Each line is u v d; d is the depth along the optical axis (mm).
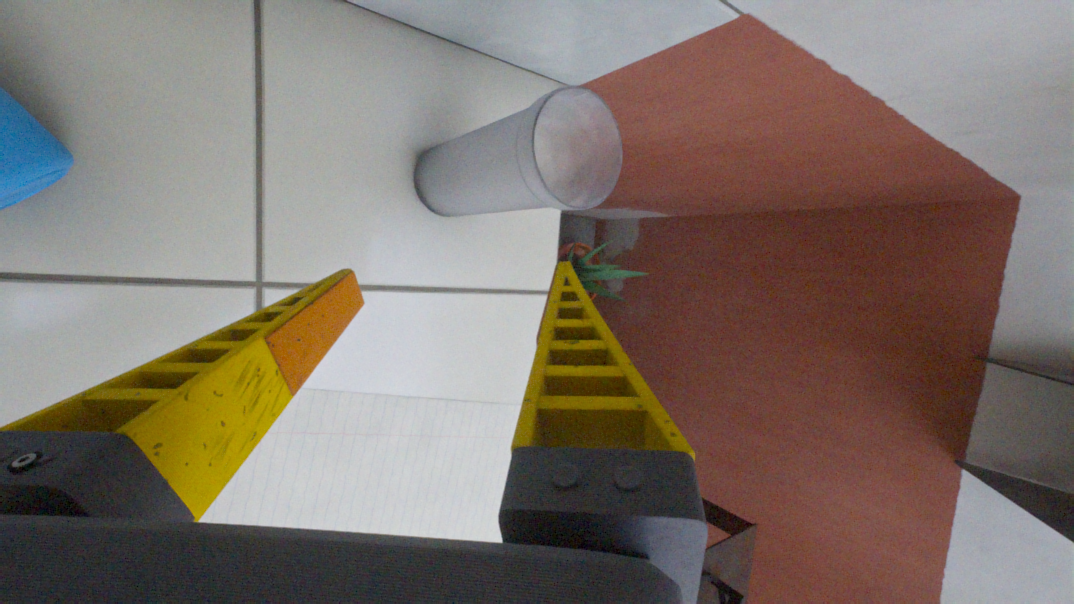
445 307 339
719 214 1105
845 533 889
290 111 264
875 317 845
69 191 218
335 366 299
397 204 307
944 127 425
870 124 428
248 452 116
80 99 216
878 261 841
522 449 75
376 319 310
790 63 319
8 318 213
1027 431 696
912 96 362
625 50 304
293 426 288
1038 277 685
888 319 829
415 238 318
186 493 99
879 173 606
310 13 263
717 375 1113
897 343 819
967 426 747
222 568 58
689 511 63
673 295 1219
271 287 272
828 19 265
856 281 870
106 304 231
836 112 403
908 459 808
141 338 240
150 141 232
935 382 778
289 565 58
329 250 287
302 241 277
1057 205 672
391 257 310
